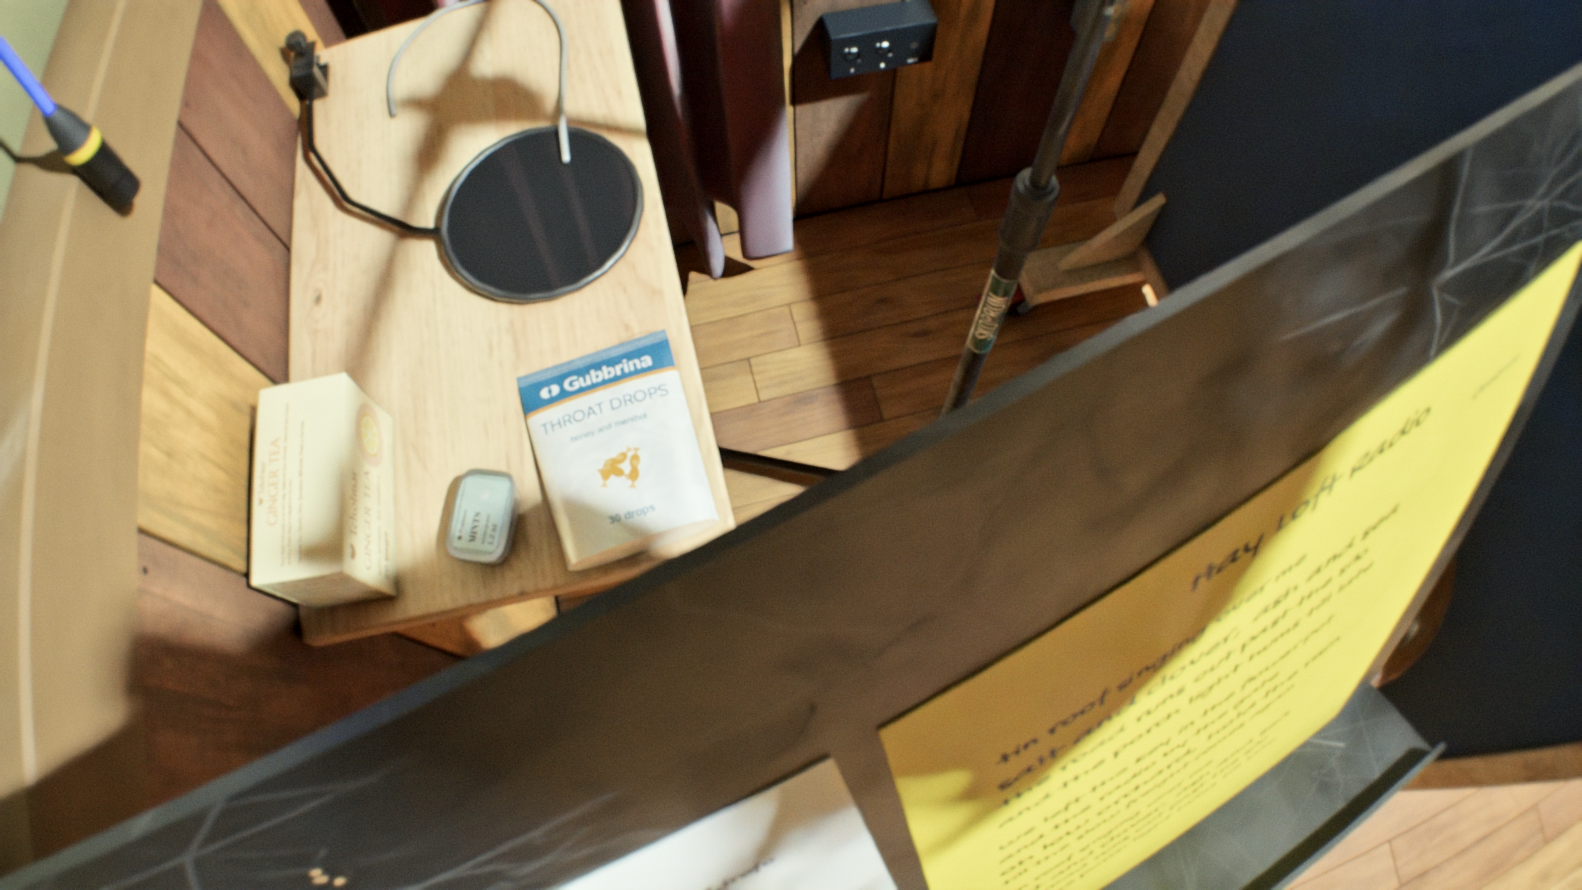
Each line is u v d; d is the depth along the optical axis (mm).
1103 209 1609
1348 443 161
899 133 1446
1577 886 1089
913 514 107
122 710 299
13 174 337
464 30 753
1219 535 155
